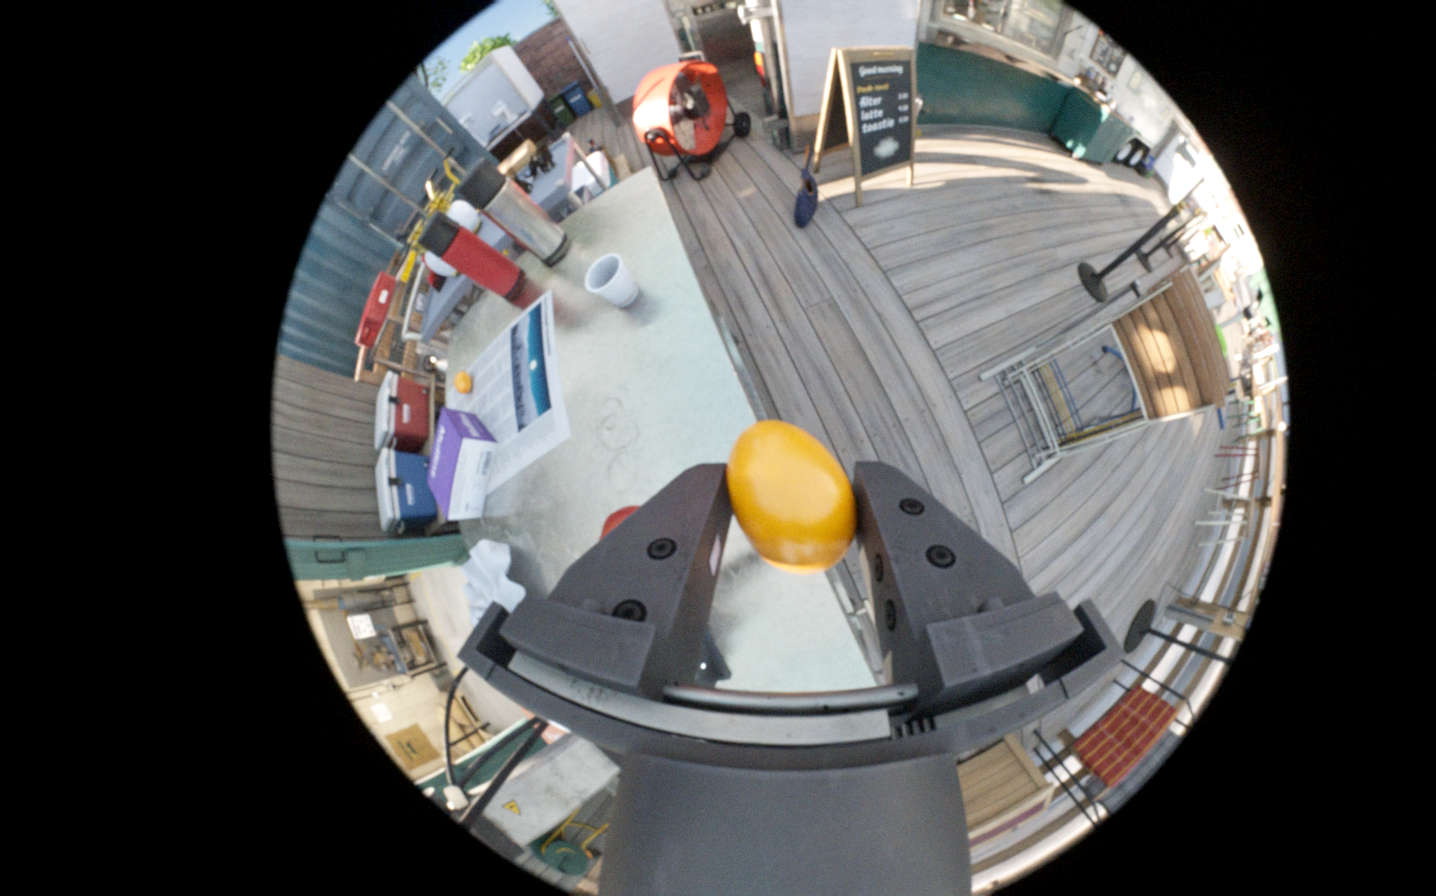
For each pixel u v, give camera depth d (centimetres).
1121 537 92.3
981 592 5.3
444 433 32.0
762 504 9.0
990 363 115.6
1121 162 111.5
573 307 40.8
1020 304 117.2
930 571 6.1
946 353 118.4
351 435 49.0
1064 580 96.2
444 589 134.2
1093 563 94.1
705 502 9.0
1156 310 39.3
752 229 137.1
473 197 21.5
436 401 133.1
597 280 35.9
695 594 6.8
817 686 29.6
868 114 84.9
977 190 128.7
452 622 129.6
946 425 114.6
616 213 43.2
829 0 38.4
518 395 40.0
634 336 38.4
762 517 9.0
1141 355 49.8
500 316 43.9
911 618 5.1
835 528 9.0
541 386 39.5
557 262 43.4
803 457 9.4
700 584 7.2
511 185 26.2
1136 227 110.6
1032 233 121.4
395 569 57.3
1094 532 96.8
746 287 132.2
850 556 112.0
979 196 128.0
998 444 110.8
